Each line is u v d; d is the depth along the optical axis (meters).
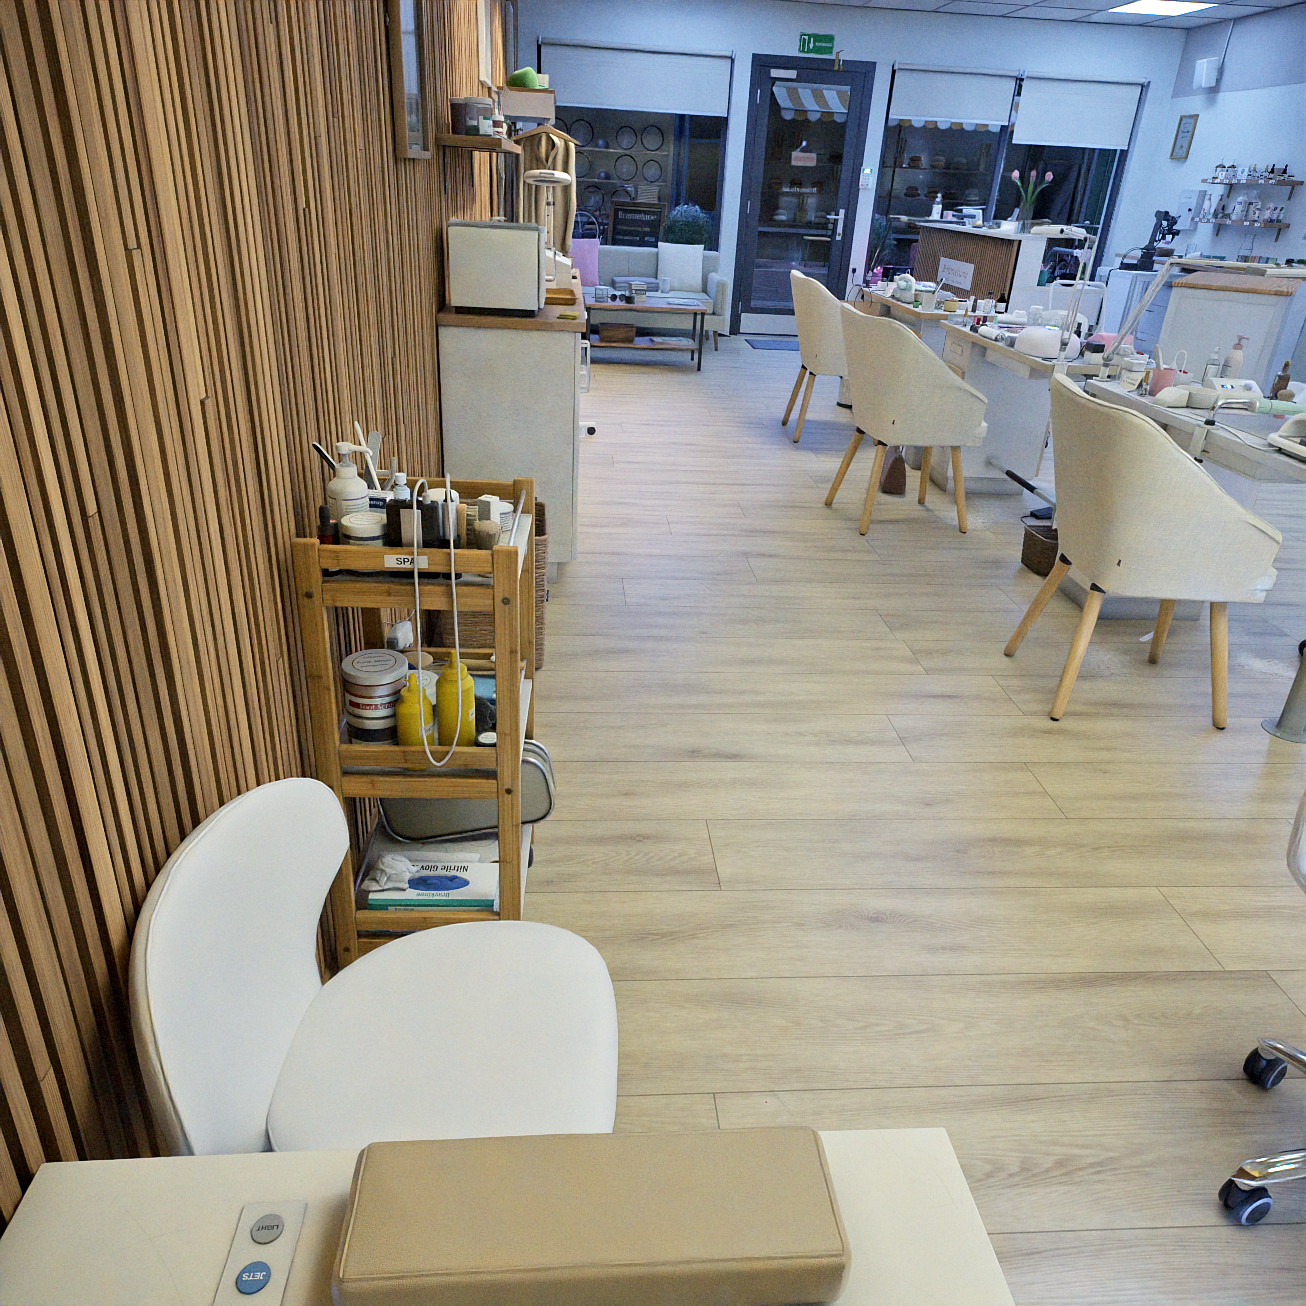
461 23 3.767
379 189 2.162
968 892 2.093
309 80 1.568
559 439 3.274
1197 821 2.383
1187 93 8.500
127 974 0.930
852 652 3.135
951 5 7.989
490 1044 1.088
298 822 1.149
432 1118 0.998
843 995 1.808
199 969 0.945
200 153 1.104
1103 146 8.828
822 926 1.972
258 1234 0.728
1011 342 4.107
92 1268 0.707
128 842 0.932
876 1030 1.738
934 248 8.171
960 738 2.679
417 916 1.678
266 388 1.341
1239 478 3.281
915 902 2.054
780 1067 1.654
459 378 3.162
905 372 3.855
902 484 4.746
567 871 2.082
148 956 0.866
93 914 0.867
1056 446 2.827
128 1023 0.941
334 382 1.744
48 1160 0.819
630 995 1.779
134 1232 0.731
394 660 1.581
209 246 1.122
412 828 1.919
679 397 6.580
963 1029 1.751
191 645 1.090
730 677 2.932
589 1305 0.676
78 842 0.849
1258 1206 1.426
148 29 0.969
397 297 2.377
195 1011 0.914
